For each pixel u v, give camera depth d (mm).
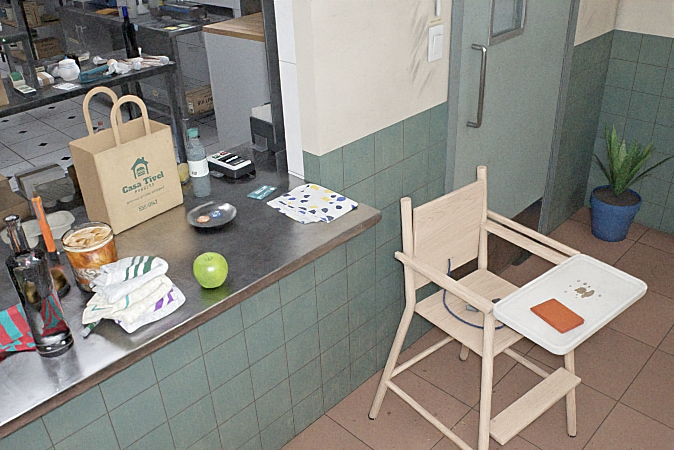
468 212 1974
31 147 4838
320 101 1736
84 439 1524
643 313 2728
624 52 3109
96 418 1530
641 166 3277
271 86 1857
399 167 2122
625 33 3068
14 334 1252
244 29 3976
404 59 1945
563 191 3314
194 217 1696
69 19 5295
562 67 2799
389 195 2134
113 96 1729
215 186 1956
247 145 2246
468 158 2442
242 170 2007
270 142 2173
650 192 3296
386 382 2134
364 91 1858
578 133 3200
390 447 2150
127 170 1672
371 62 1837
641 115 3172
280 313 1919
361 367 2384
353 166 1939
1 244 1690
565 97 2903
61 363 1202
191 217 1686
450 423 2233
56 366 1195
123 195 1686
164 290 1310
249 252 1537
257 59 3900
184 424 1771
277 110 1907
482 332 1830
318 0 1604
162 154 1746
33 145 4874
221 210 1730
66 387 1145
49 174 3466
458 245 2011
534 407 1871
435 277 1742
